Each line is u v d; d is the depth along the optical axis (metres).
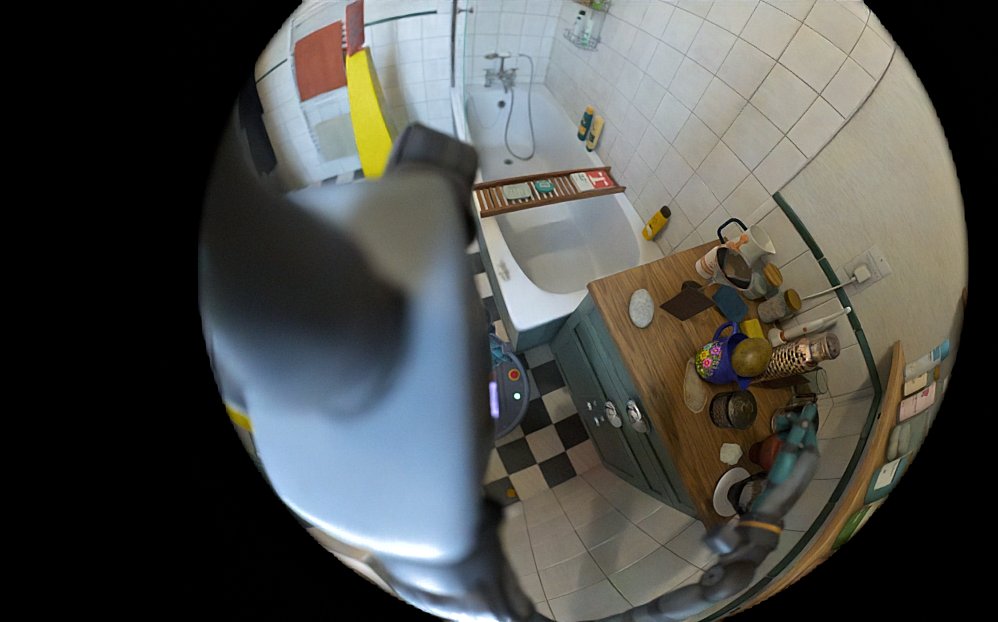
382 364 0.080
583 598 0.234
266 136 0.721
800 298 0.592
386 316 0.084
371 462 0.066
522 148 1.817
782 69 0.443
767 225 0.645
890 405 0.197
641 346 0.515
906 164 0.246
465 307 0.119
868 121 0.305
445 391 0.092
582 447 1.075
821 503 0.214
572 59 1.256
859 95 0.293
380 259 0.111
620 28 0.868
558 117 1.469
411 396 0.087
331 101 0.964
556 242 1.466
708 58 0.617
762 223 0.658
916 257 0.269
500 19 1.107
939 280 0.197
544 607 0.206
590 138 1.244
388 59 0.990
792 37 0.368
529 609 0.072
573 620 0.152
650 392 0.469
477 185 0.957
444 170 0.191
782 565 0.120
